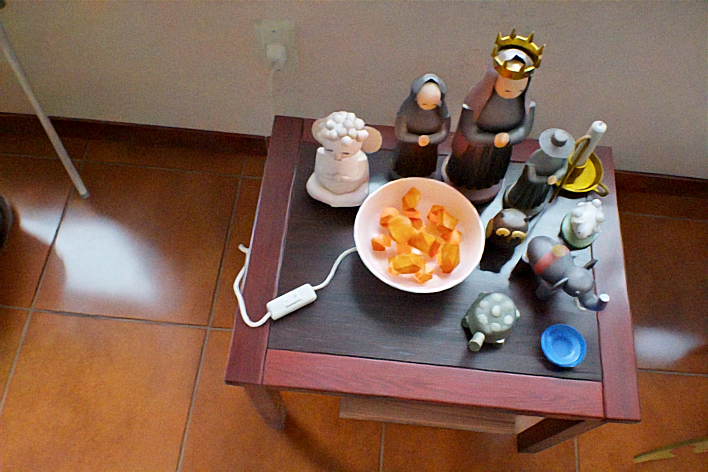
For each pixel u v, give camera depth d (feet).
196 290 4.238
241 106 4.277
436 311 2.738
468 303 2.761
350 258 2.843
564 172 2.709
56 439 3.753
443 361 2.634
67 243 4.369
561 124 4.133
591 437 3.874
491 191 2.961
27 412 3.819
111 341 4.054
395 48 3.642
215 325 4.127
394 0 3.322
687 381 4.057
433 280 2.697
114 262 4.314
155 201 4.549
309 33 3.598
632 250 4.498
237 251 4.385
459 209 2.808
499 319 2.603
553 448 3.836
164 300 4.197
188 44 3.773
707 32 3.282
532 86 3.827
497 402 2.558
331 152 2.611
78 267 4.287
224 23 3.589
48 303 4.158
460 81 3.845
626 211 4.652
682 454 3.835
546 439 3.314
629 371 2.638
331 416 3.881
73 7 3.565
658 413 3.954
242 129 4.521
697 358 4.132
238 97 4.191
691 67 3.536
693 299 4.334
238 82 4.051
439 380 2.592
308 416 3.876
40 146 4.739
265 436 3.812
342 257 2.827
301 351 2.639
